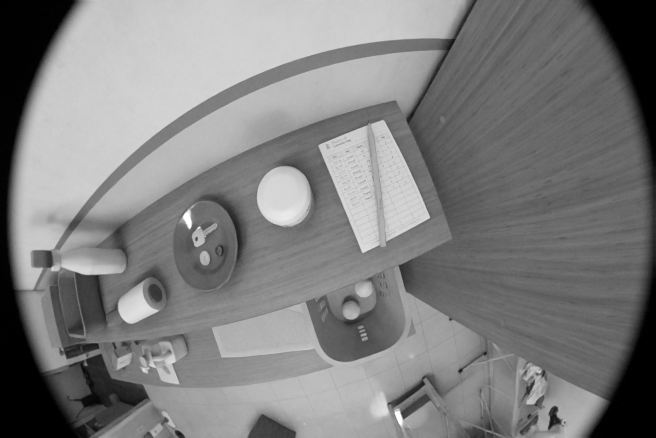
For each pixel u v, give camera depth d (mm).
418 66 219
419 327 1557
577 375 66
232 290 257
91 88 64
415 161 276
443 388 1462
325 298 716
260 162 278
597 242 67
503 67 119
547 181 117
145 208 273
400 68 218
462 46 153
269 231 266
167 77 114
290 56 159
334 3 116
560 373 93
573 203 91
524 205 154
